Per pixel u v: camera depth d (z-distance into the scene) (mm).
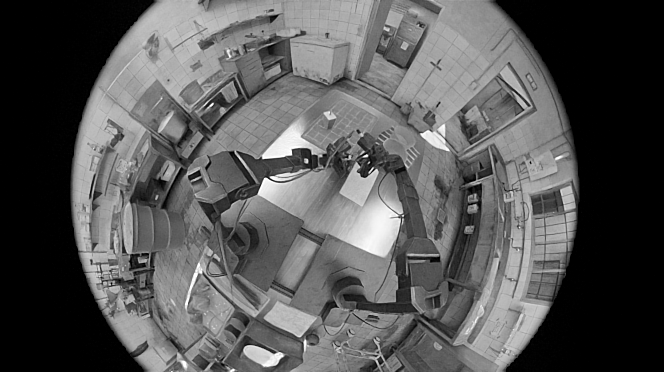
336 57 1337
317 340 343
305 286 431
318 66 1536
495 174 823
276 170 258
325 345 906
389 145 634
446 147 1837
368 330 999
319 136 635
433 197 1518
